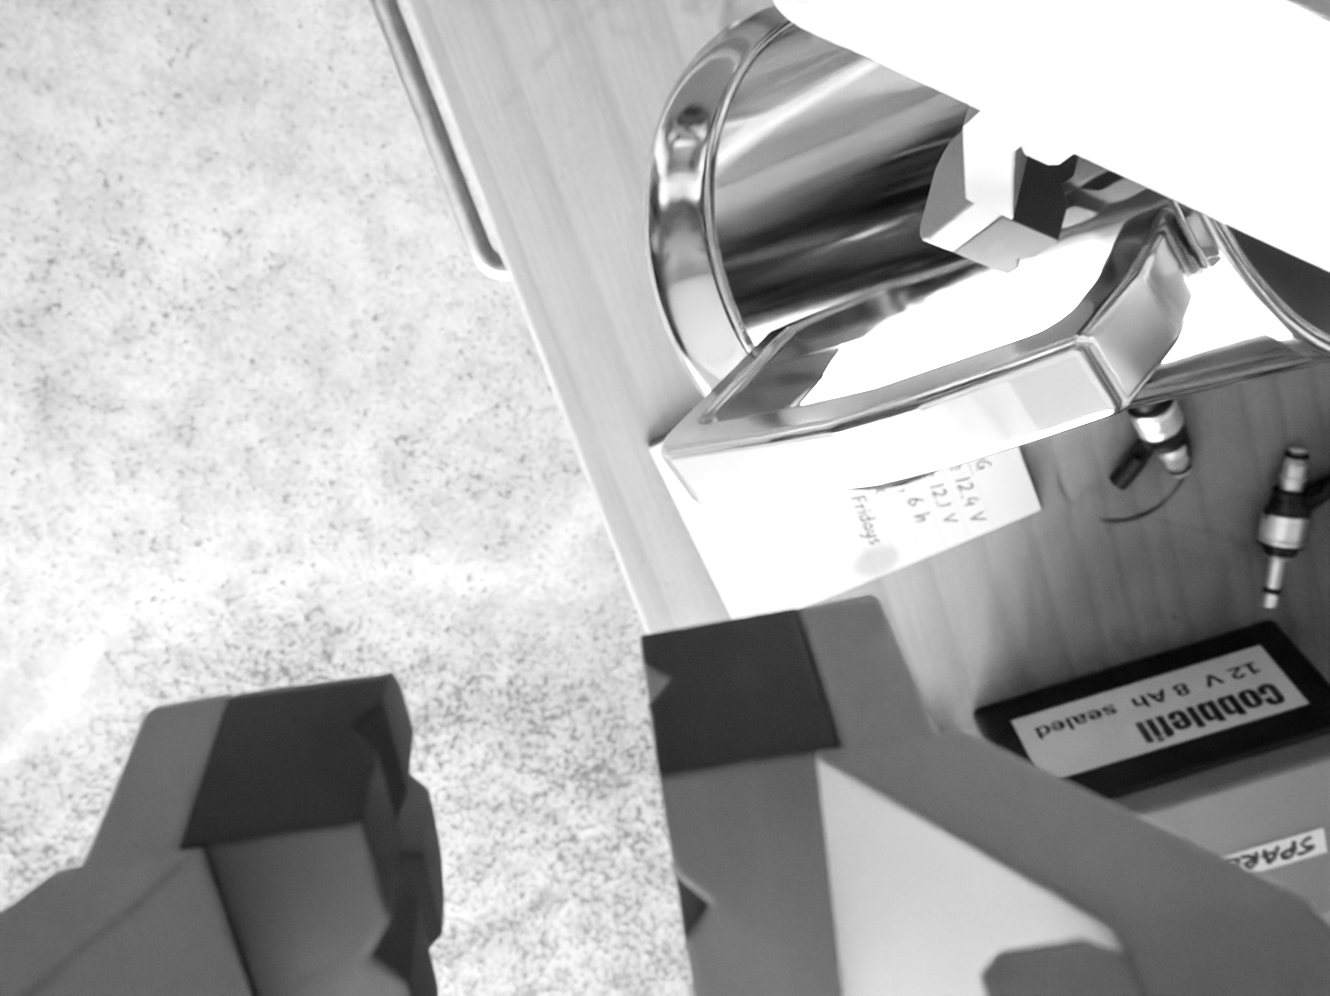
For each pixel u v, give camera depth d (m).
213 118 1.367
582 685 1.655
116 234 1.406
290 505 1.537
